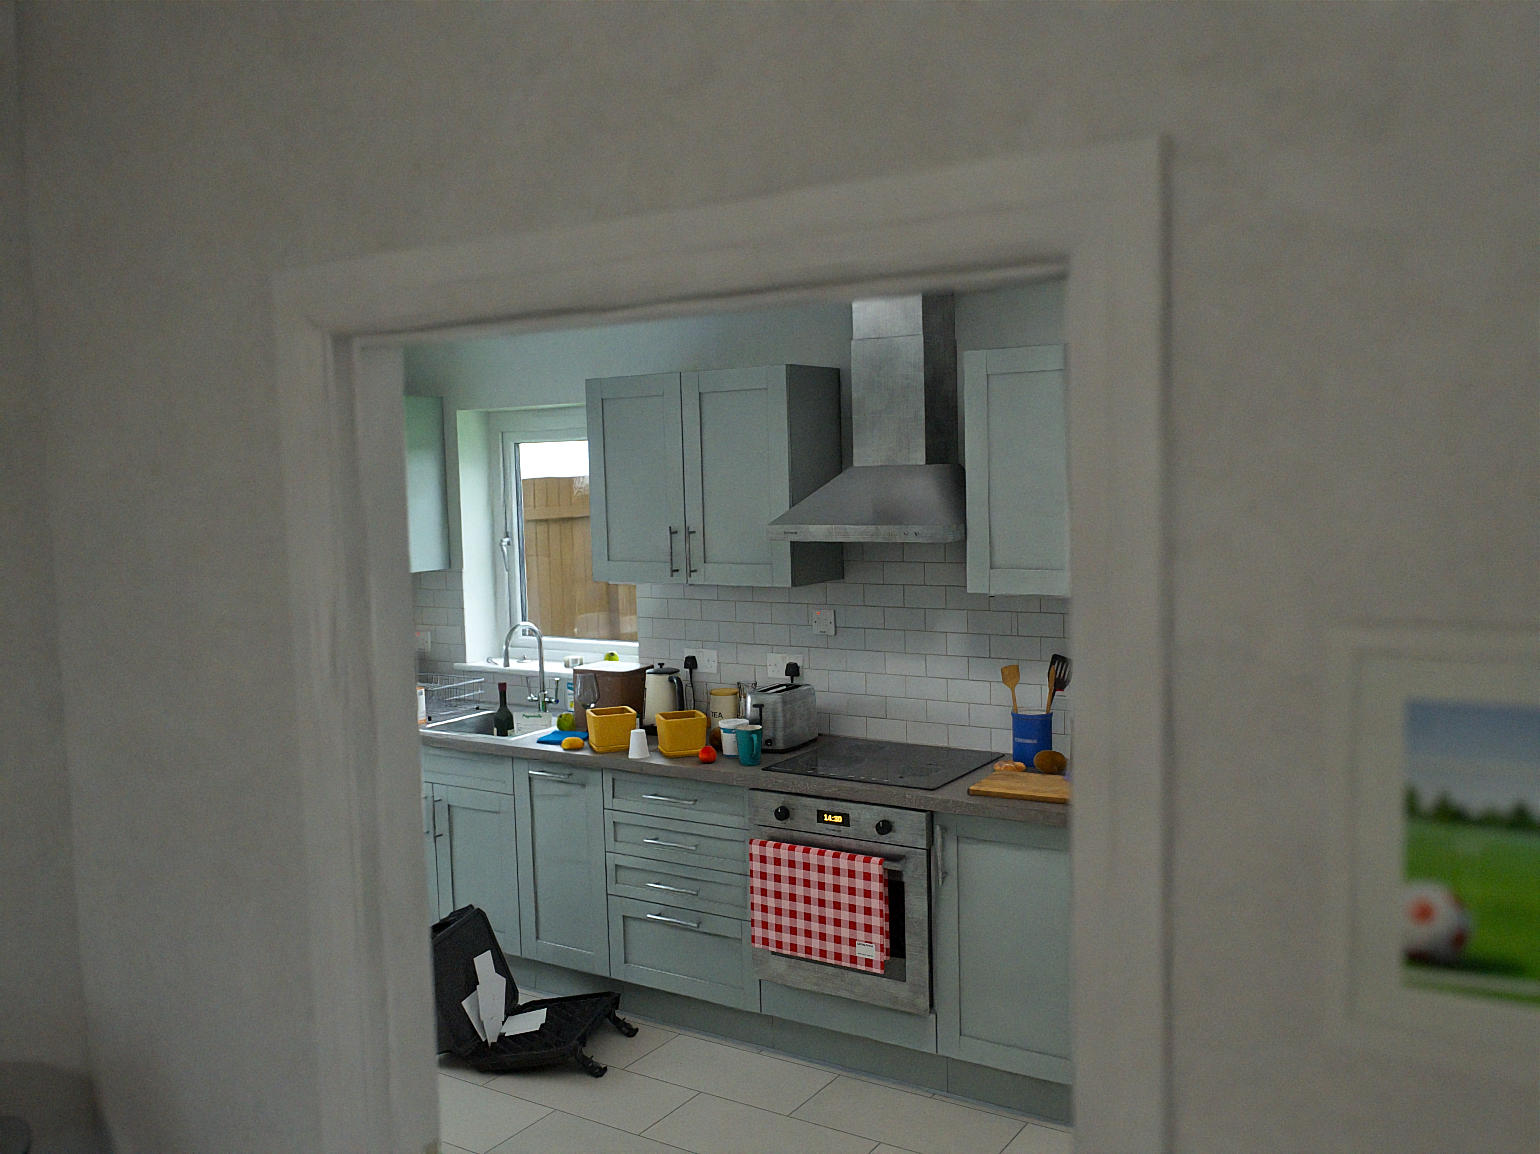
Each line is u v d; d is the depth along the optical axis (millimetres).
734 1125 3794
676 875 4334
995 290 4184
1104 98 1002
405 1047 1587
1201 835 1011
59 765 1844
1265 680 976
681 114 1208
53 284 1770
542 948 4675
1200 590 995
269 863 1627
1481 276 879
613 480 4648
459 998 4288
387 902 1560
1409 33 889
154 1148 1819
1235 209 959
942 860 3799
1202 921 1016
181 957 1745
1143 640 1007
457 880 4888
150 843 1760
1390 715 924
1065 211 1011
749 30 1163
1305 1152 989
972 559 3936
